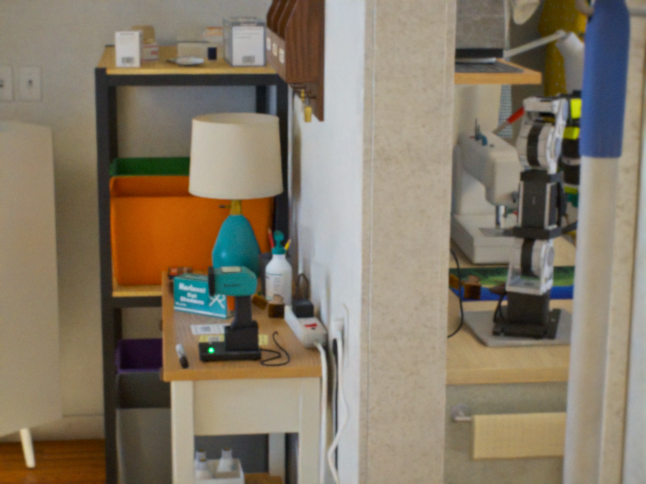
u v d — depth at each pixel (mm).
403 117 2315
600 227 856
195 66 3701
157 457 3903
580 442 887
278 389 2899
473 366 2642
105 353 3759
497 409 2663
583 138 852
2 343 4041
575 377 882
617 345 1059
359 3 2326
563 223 4699
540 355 2715
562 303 3104
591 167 851
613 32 829
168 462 3910
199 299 3243
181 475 2902
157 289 3761
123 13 4378
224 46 3841
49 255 4117
